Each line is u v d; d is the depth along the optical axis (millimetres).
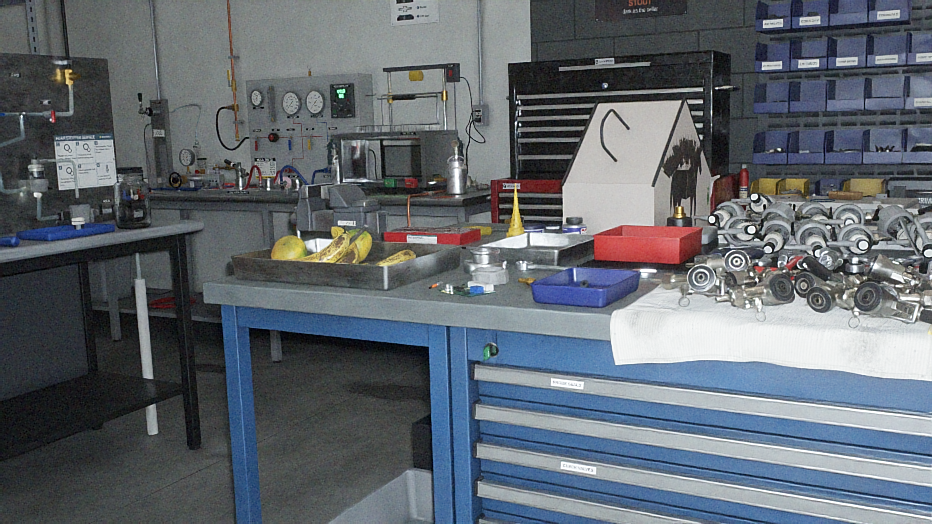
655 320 1393
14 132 3095
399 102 4905
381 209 4262
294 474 3201
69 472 3284
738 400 1397
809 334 1285
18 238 2729
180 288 3375
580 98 3850
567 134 3904
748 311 1422
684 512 1495
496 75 4601
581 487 1580
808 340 1285
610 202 2208
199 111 5618
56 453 3485
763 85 3894
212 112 5568
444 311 1588
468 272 1867
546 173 3965
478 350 1599
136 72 5830
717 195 3546
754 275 1508
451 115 4763
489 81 4625
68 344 3616
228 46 5425
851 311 1396
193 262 5845
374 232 2201
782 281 1348
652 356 1390
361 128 4645
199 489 3093
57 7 6094
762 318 1370
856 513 1337
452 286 1683
